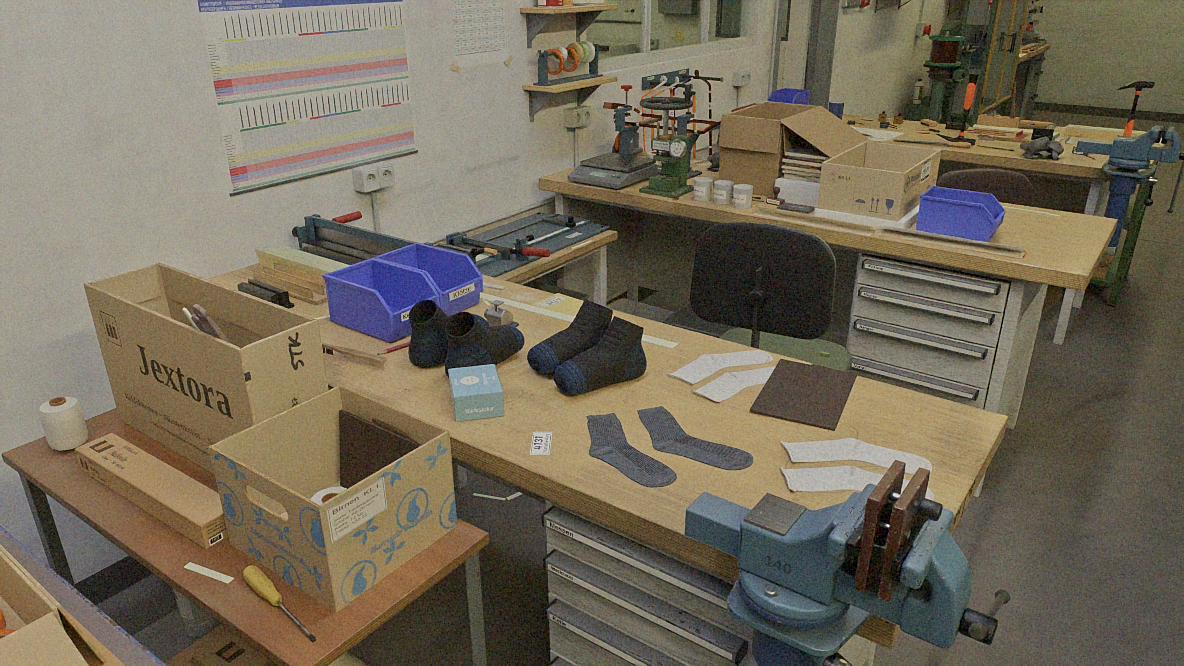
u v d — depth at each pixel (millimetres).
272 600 1322
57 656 871
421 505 1423
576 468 1472
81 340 2165
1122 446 3122
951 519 1019
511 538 2640
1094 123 9212
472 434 1578
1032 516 2733
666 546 1333
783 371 1795
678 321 3575
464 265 2157
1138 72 9293
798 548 1052
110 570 2380
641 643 1498
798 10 5760
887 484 983
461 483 2881
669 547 1330
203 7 2217
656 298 4500
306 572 1332
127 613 2340
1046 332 4075
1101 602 2367
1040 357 3820
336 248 2472
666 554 1389
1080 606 2353
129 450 1661
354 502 1291
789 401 1675
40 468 1693
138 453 1651
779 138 3041
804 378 1767
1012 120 4519
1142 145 3370
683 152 3035
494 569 2506
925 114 7184
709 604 1368
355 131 2709
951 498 1386
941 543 979
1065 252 2541
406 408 1671
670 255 3940
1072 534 2647
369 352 1910
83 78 2024
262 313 1661
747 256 2307
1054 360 3791
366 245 2443
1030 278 2447
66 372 2154
